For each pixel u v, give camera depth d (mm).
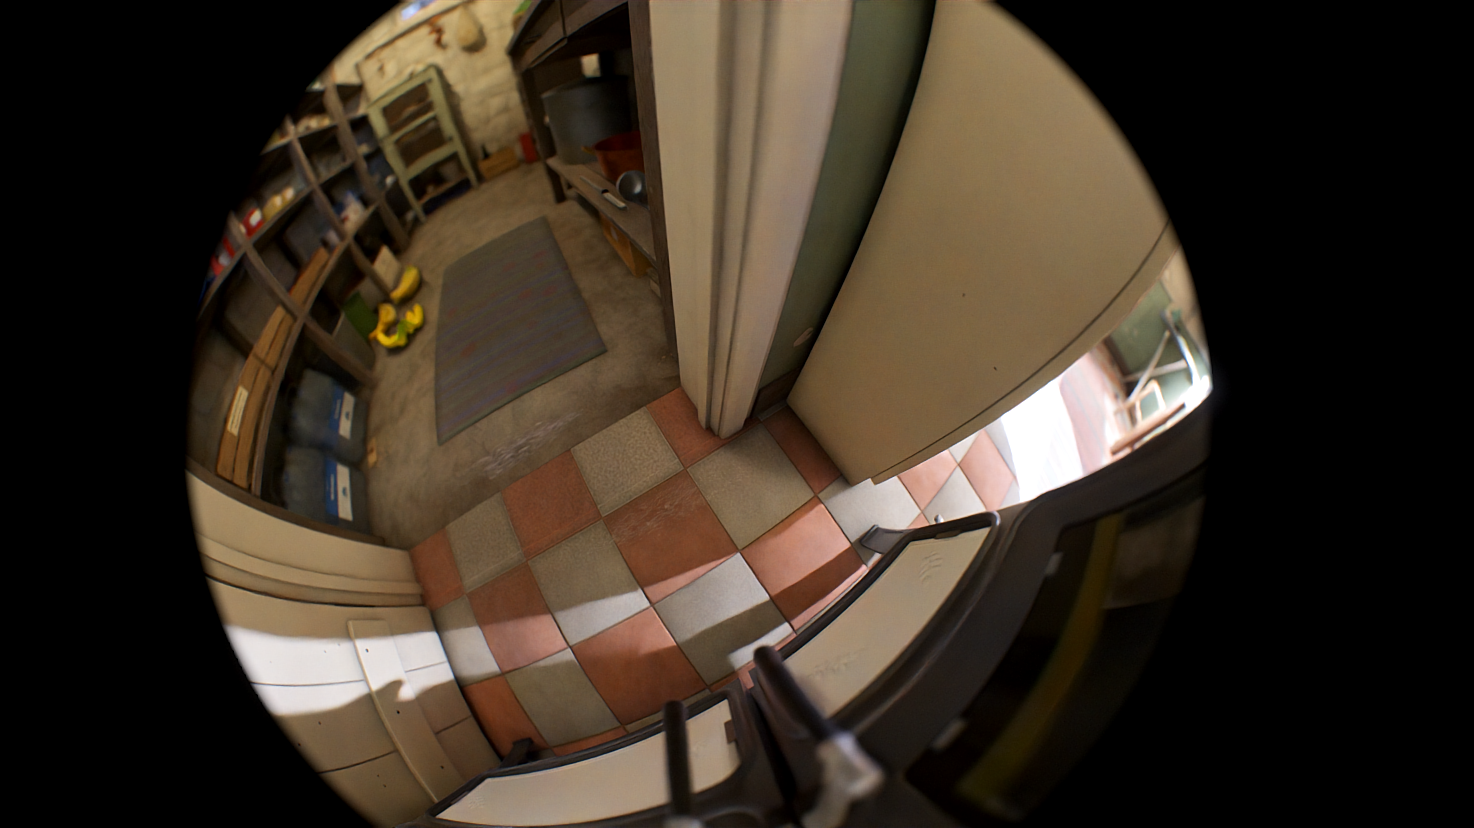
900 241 250
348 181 643
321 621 152
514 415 671
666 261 460
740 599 512
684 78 141
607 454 632
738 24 74
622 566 538
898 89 121
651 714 413
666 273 489
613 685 436
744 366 407
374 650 229
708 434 650
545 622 483
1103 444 597
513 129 1425
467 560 524
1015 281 155
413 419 670
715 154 171
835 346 445
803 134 142
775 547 552
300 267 396
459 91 827
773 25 66
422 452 628
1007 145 82
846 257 336
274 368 228
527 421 664
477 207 1284
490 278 905
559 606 499
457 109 957
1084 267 80
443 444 638
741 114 137
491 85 953
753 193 189
